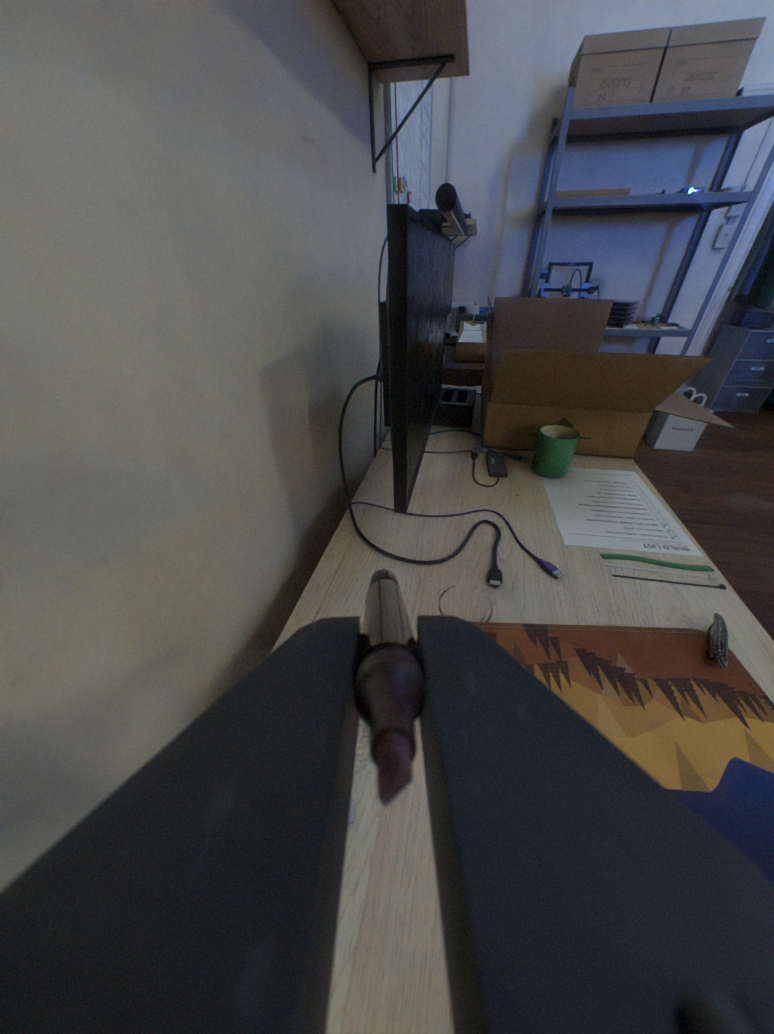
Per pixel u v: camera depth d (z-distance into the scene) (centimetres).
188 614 38.4
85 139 24.1
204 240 35.4
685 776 31.2
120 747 31.7
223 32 35.1
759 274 264.1
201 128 33.6
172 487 34.5
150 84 28.3
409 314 34.5
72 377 24.8
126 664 31.4
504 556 55.1
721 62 163.5
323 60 55.6
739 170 206.3
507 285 260.0
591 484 72.5
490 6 187.7
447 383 134.4
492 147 218.9
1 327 20.8
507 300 105.9
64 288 23.8
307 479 65.4
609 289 250.5
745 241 222.8
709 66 164.8
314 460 67.7
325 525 77.1
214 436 39.7
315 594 49.0
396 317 33.0
